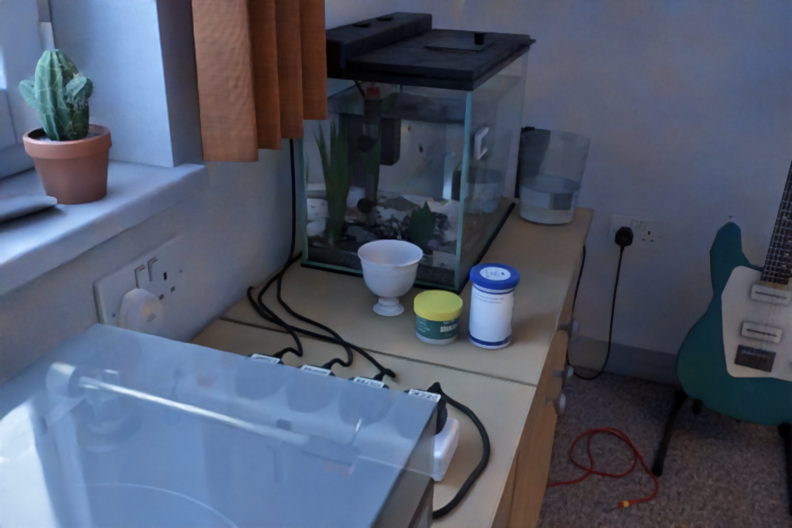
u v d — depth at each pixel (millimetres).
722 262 1696
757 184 1840
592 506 1659
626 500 1663
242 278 1036
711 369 1738
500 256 1151
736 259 1683
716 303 1714
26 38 759
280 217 1117
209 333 911
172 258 851
